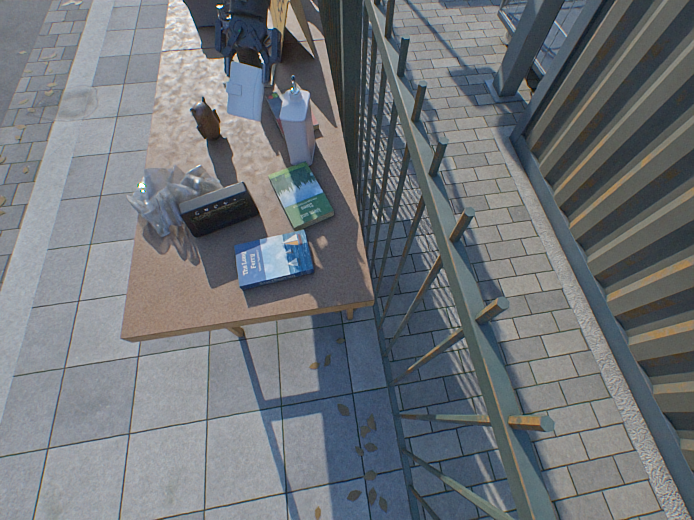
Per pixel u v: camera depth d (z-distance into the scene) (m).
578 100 1.472
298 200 0.835
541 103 1.692
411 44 2.367
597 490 1.232
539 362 1.428
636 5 1.159
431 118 2.050
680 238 1.127
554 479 1.242
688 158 1.061
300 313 0.749
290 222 0.832
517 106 2.121
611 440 1.305
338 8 1.223
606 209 1.385
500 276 1.599
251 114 0.736
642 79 1.181
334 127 0.978
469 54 2.338
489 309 0.339
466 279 0.399
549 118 1.641
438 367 1.406
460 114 2.073
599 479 1.247
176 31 1.154
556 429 1.316
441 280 1.580
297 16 0.995
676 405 1.203
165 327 0.709
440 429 1.304
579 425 1.325
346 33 0.990
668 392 1.227
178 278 0.758
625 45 1.225
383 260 0.974
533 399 1.362
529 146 1.823
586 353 1.451
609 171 1.365
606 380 1.402
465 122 2.044
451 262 0.413
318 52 1.128
